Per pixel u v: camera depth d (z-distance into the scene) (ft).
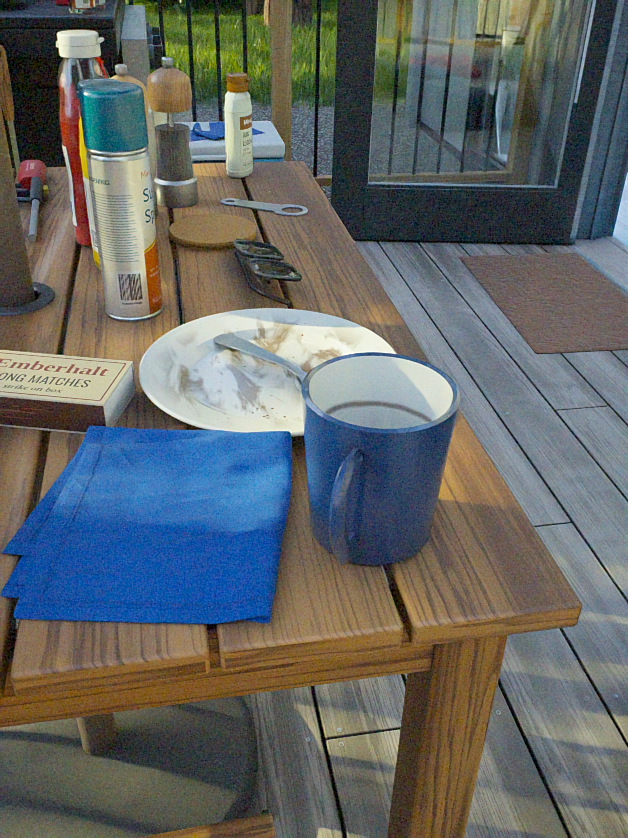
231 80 3.391
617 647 4.428
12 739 3.637
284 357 2.129
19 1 5.077
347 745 3.869
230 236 2.858
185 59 20.100
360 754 3.829
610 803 3.649
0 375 1.883
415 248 9.556
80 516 1.569
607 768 3.798
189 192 3.202
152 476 1.681
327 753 3.877
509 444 6.088
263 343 2.192
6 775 3.488
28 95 5.666
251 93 17.146
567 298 8.382
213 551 1.494
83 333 2.264
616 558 5.040
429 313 8.029
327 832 3.504
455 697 1.632
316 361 2.114
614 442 6.145
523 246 9.702
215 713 3.809
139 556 1.477
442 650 1.546
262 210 3.209
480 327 7.787
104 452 1.746
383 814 3.579
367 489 1.371
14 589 1.414
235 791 3.502
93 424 1.820
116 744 3.597
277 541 1.503
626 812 3.614
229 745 3.676
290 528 1.577
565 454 5.995
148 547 1.499
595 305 8.250
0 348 2.177
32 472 1.713
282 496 1.629
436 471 1.404
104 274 2.280
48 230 2.960
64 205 3.205
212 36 24.967
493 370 7.064
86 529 1.538
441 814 1.858
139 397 1.979
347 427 1.308
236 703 3.886
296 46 22.357
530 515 5.377
